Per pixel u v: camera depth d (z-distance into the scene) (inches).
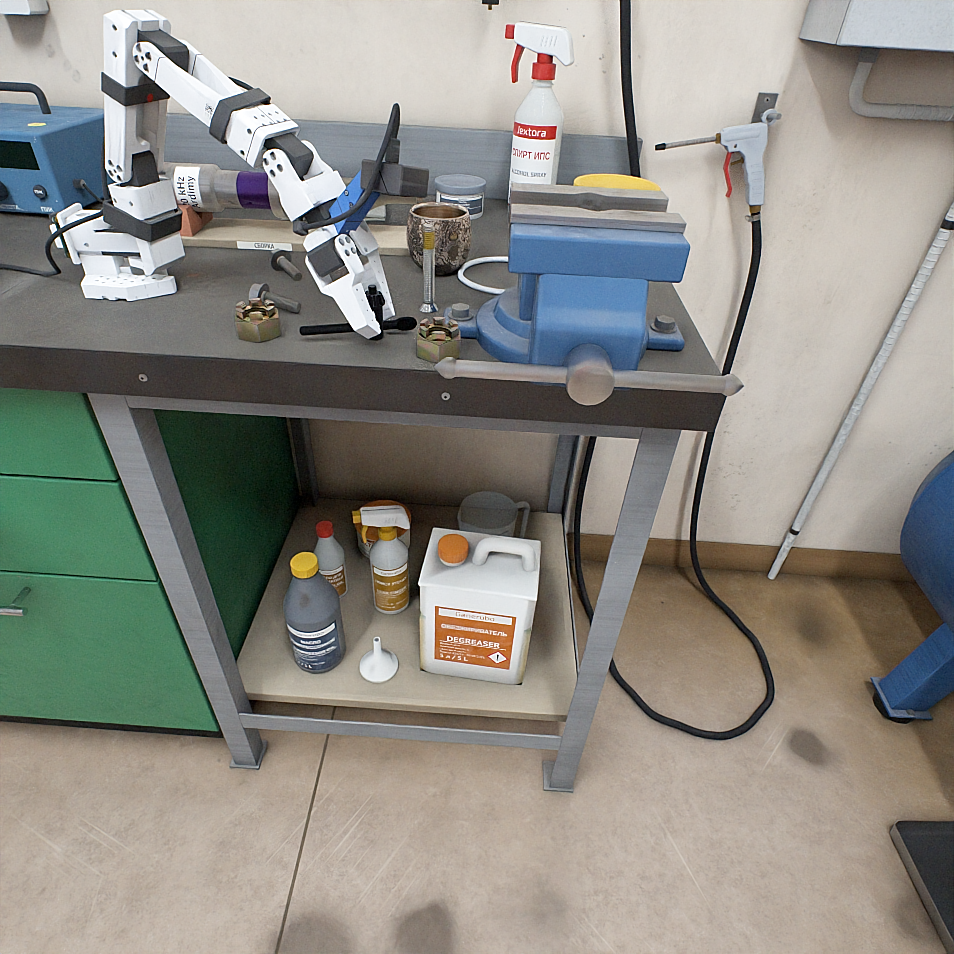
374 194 21.26
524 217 17.42
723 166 38.52
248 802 42.76
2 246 30.54
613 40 35.82
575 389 17.04
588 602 56.86
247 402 23.68
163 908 37.69
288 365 22.58
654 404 22.78
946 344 46.24
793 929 38.12
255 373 22.86
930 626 57.30
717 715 49.37
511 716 41.50
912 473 53.72
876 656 54.43
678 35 35.50
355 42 36.54
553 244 16.87
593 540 60.39
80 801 42.34
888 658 54.31
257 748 44.43
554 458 54.77
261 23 36.19
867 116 36.25
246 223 33.27
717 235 42.27
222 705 39.62
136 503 28.93
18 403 25.81
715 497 56.55
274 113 21.06
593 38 35.81
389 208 38.11
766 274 43.74
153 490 28.36
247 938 36.69
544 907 38.56
